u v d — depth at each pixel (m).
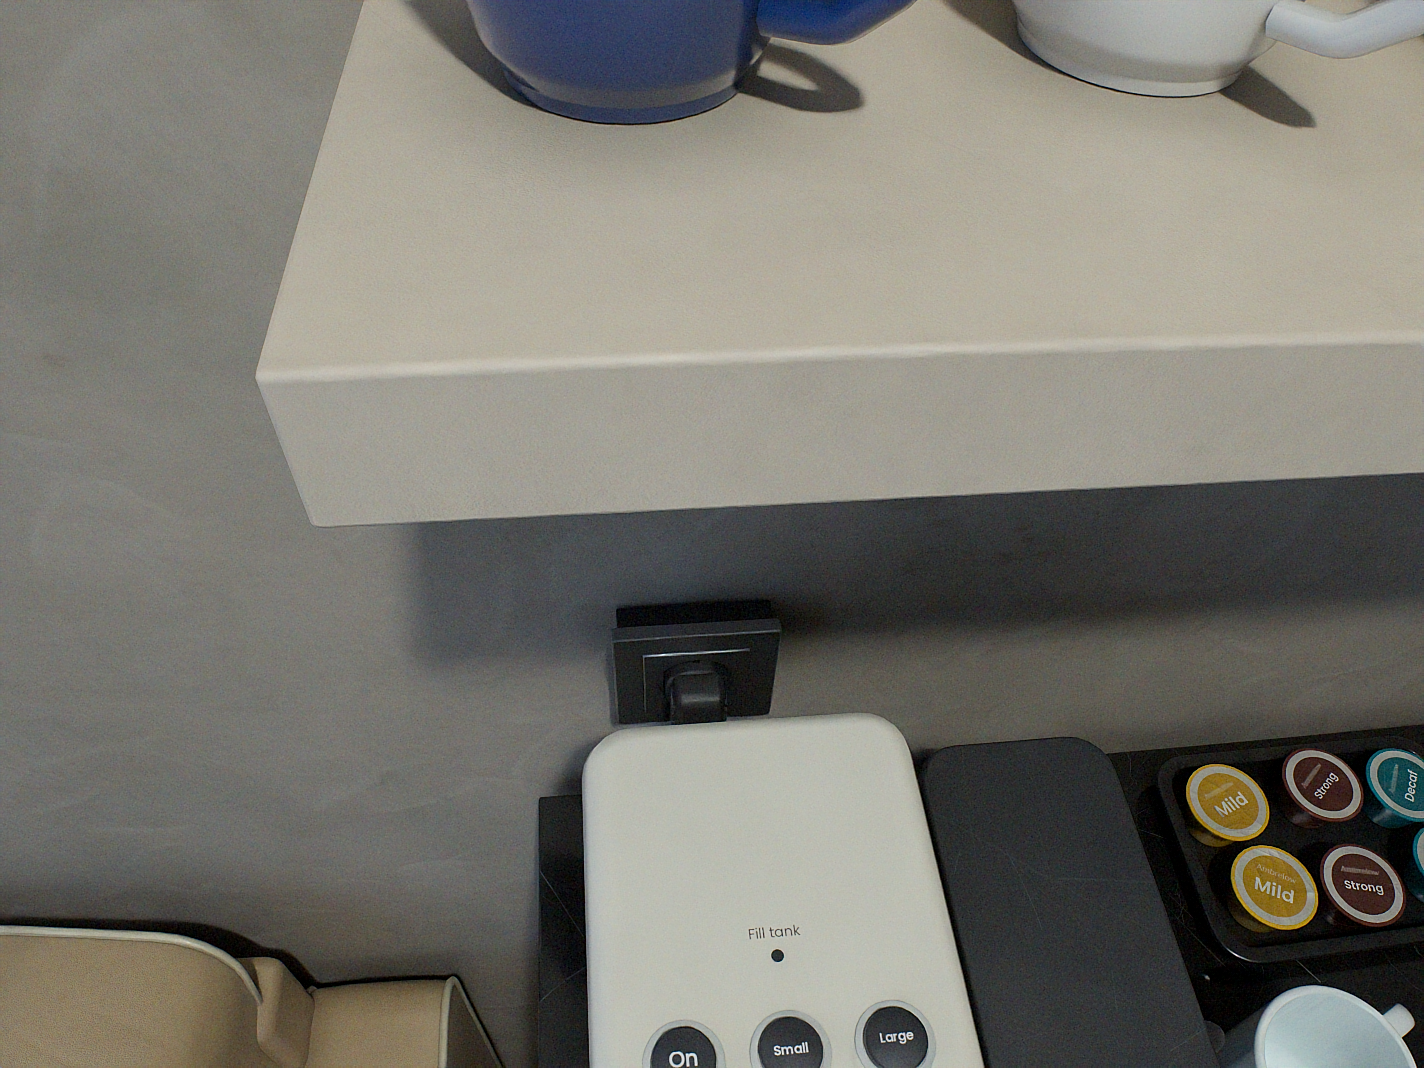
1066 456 0.186
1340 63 0.237
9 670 0.538
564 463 0.175
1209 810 0.639
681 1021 0.345
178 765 0.626
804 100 0.213
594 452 0.173
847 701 0.642
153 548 0.477
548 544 0.502
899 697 0.645
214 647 0.539
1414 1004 0.597
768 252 0.178
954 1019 0.349
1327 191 0.199
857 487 0.186
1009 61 0.228
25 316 0.375
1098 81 0.221
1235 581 0.585
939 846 0.423
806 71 0.221
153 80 0.315
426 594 0.523
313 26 0.309
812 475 0.183
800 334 0.164
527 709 0.614
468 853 0.756
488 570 0.513
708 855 0.384
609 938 0.364
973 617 0.586
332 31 0.311
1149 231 0.187
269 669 0.559
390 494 0.176
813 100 0.213
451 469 0.173
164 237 0.357
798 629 0.578
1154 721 0.705
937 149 0.202
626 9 0.178
